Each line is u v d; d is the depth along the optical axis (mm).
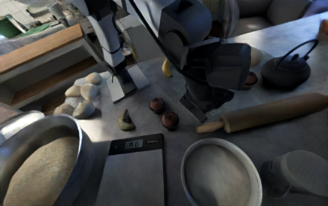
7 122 685
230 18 1269
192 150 293
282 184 234
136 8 169
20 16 2126
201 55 184
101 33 327
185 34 159
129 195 289
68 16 1859
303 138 313
